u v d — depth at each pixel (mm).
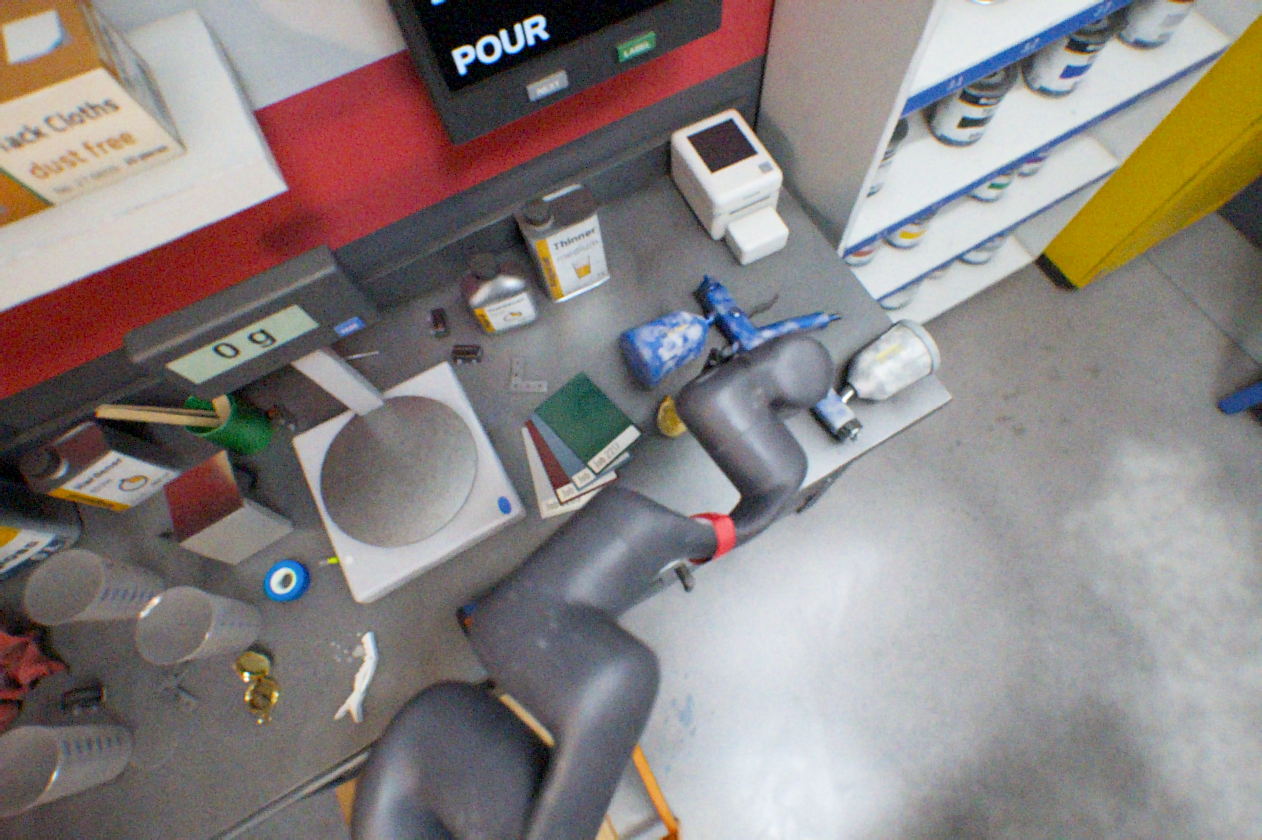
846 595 1770
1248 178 1899
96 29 498
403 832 438
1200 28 1319
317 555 919
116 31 542
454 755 435
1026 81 1274
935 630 1731
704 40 964
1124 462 1883
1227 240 2143
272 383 1017
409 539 862
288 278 635
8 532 837
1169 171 1605
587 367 1014
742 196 1003
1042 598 1754
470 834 413
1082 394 1961
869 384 924
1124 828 1561
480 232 1023
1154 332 2030
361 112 780
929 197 1187
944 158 1218
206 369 662
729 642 1734
